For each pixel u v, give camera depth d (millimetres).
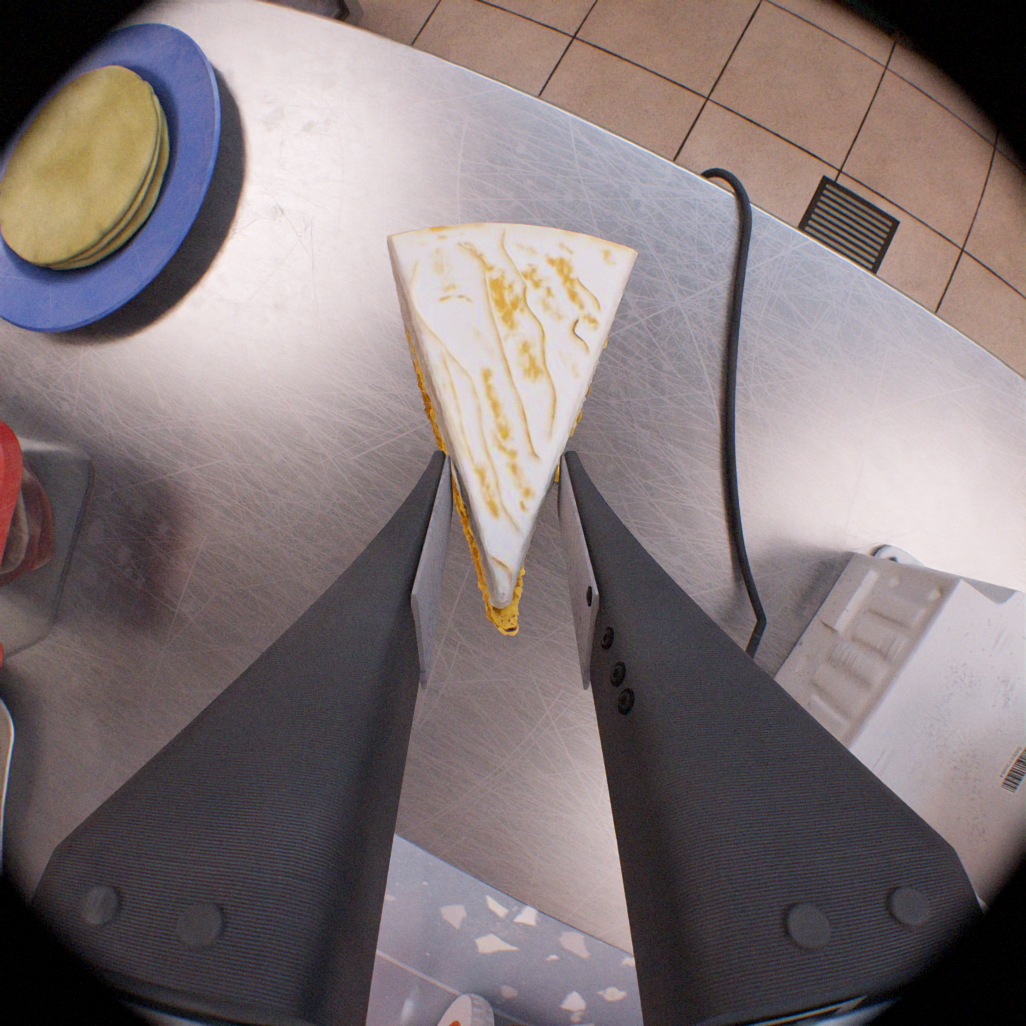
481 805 273
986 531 244
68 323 259
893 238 1062
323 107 258
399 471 266
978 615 176
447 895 278
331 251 262
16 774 300
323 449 269
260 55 259
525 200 253
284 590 275
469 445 137
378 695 72
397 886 280
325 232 262
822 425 248
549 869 273
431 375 144
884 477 247
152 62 250
